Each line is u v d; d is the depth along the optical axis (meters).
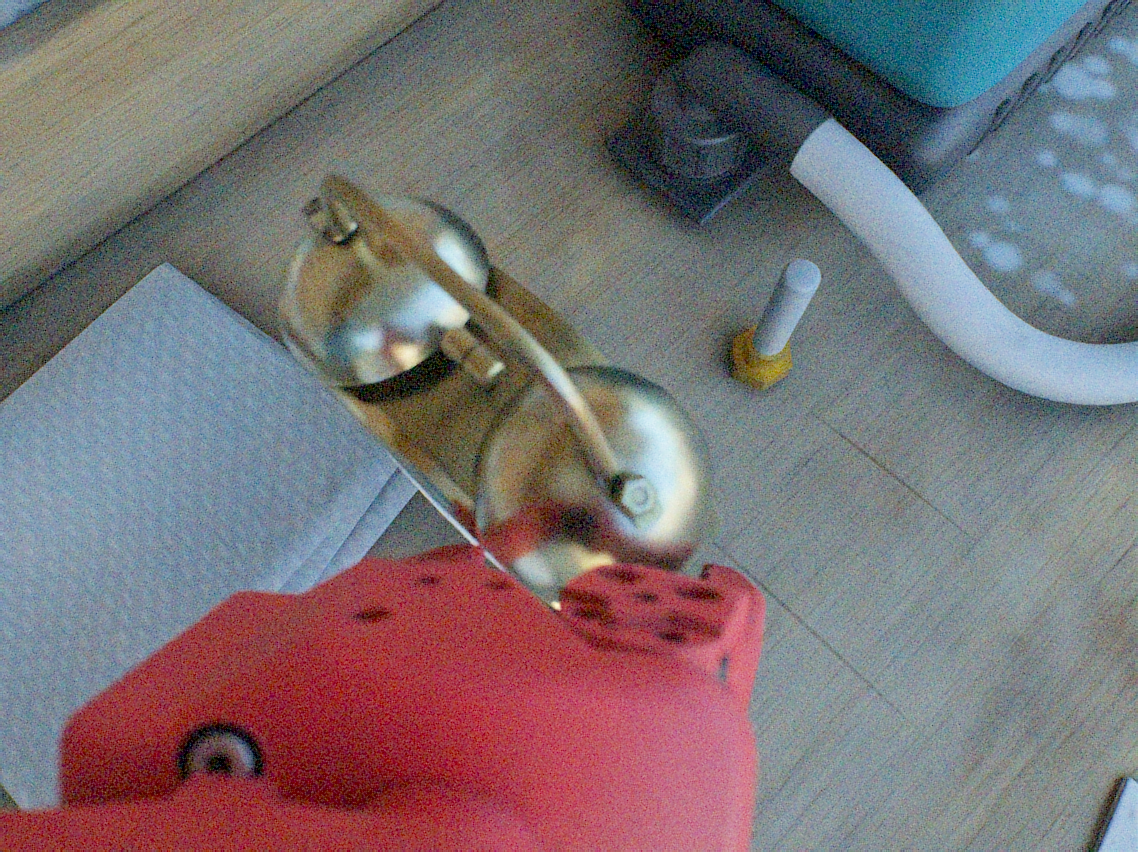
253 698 0.064
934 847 0.225
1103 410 0.269
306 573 0.255
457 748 0.064
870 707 0.238
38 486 0.254
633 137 0.304
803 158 0.245
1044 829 0.225
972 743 0.234
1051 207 0.298
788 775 0.233
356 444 0.271
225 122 0.311
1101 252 0.290
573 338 0.153
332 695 0.064
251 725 0.064
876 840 0.226
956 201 0.301
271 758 0.064
